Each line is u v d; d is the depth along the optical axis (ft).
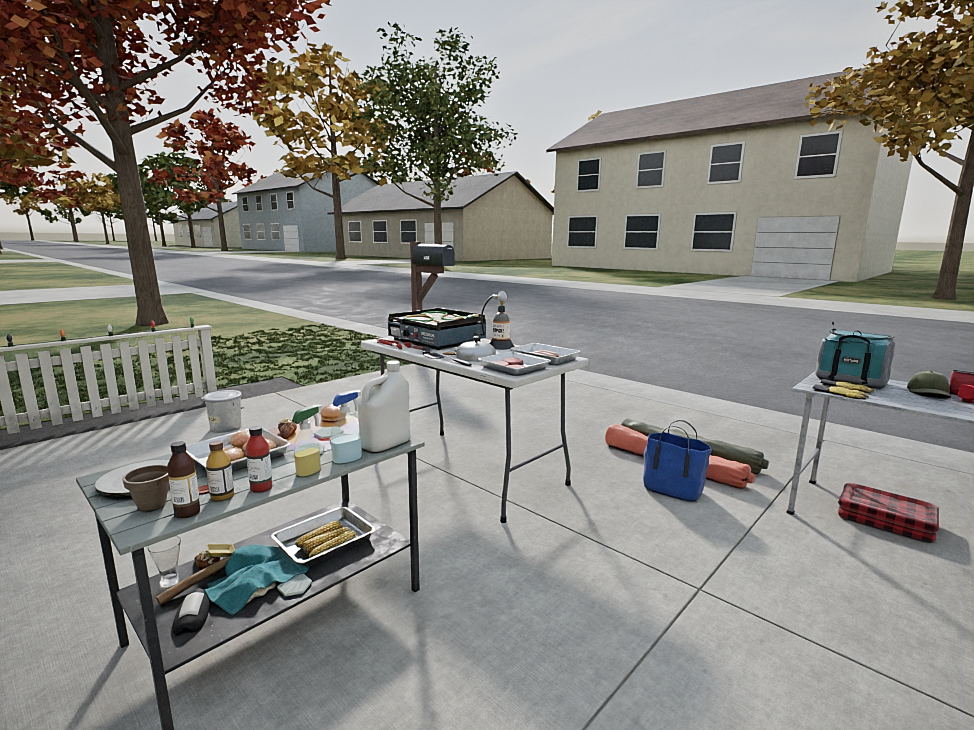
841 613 6.316
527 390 15.418
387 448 5.937
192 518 4.478
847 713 4.978
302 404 13.913
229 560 5.829
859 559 7.394
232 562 5.843
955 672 5.467
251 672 5.370
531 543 7.694
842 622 6.167
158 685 4.464
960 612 6.356
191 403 14.018
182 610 5.085
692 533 8.002
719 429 12.413
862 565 7.257
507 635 5.908
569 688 5.221
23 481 9.437
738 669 5.475
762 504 8.906
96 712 4.903
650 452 9.217
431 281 18.521
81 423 12.455
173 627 4.977
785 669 5.482
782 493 9.301
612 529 8.088
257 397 14.470
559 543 7.701
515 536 7.870
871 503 8.397
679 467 8.912
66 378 11.863
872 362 8.137
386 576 6.911
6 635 5.827
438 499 8.954
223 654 5.597
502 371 7.893
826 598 6.579
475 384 15.987
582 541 7.759
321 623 6.060
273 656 5.577
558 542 7.727
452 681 5.288
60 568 7.001
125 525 4.359
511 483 9.567
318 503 8.776
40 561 7.146
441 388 15.525
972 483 9.769
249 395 14.773
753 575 7.015
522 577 6.921
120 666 5.427
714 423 12.816
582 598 6.529
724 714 4.954
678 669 5.467
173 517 4.490
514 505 8.781
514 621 6.125
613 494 9.197
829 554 7.504
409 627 6.013
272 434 6.037
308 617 6.153
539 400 14.480
